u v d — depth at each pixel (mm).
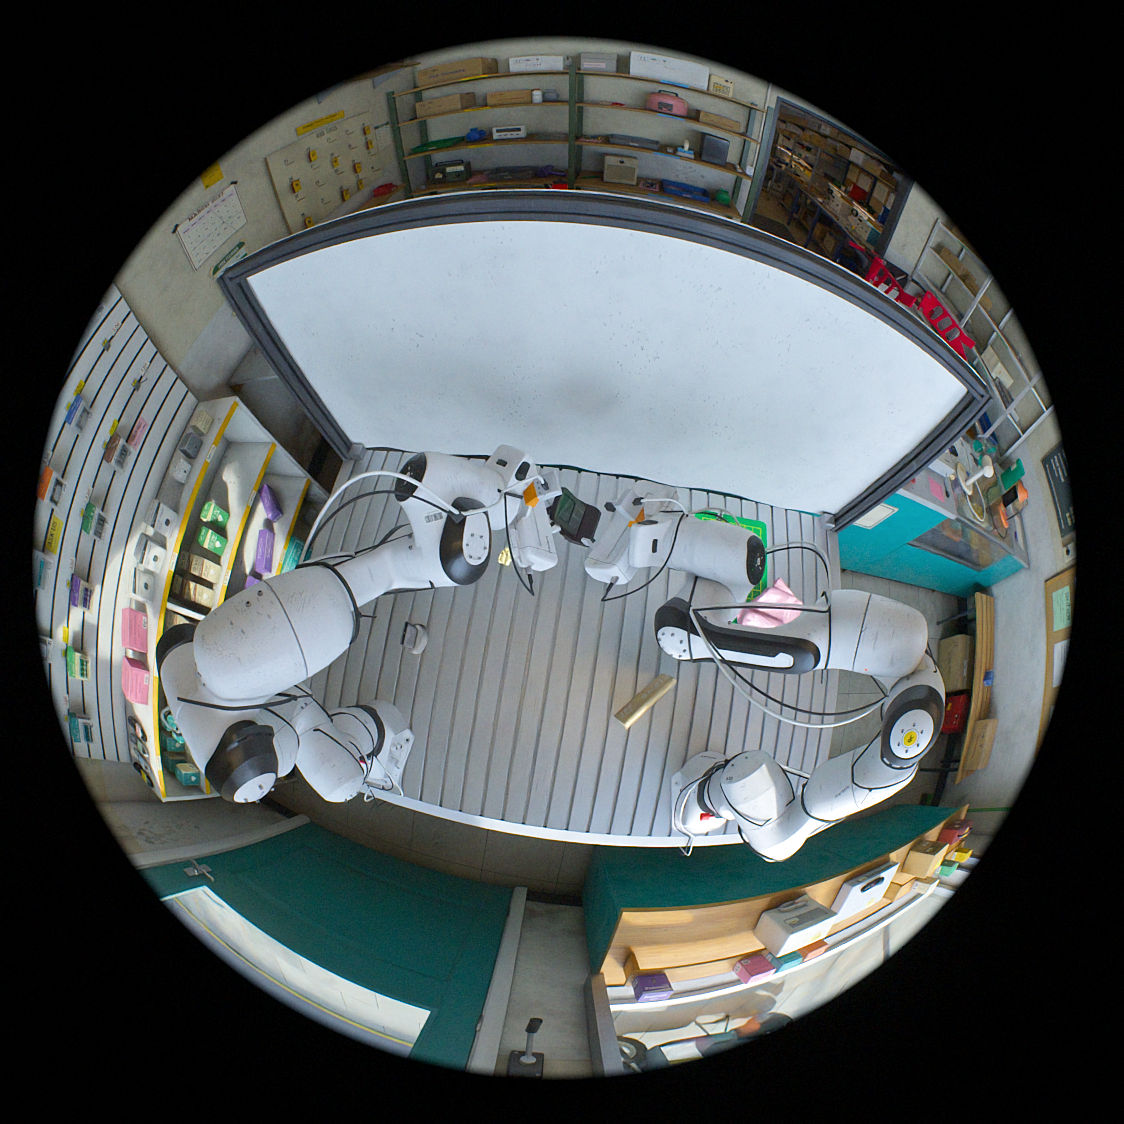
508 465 605
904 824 942
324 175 905
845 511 973
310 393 845
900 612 379
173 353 719
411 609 1008
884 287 1746
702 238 373
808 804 444
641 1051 595
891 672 377
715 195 1594
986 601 1252
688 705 924
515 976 665
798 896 701
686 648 558
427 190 1684
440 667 967
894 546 1332
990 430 1041
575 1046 274
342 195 1142
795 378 623
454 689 940
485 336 685
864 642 401
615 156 1431
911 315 337
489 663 960
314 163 762
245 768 261
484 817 845
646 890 917
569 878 1381
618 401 812
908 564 1448
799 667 455
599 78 791
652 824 839
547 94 920
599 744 900
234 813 1053
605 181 1645
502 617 993
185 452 830
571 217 382
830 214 2032
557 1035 333
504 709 927
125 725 580
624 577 673
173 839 500
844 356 521
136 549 667
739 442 862
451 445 1085
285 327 634
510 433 1000
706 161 1278
